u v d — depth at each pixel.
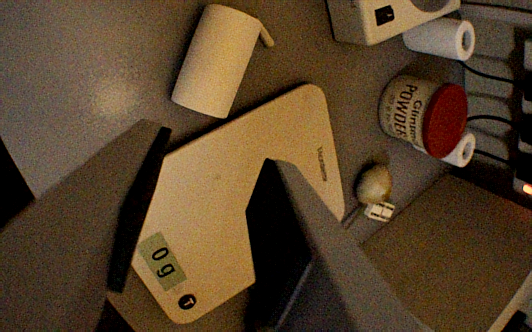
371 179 0.413
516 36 0.399
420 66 0.437
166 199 0.291
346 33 0.327
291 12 0.315
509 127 0.477
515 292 0.348
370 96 0.403
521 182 0.459
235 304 0.398
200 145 0.292
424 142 0.370
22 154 0.232
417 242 0.462
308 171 0.363
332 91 0.371
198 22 0.274
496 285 0.366
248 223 0.069
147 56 0.262
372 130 0.423
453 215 0.480
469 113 0.535
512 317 0.401
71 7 0.219
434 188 0.537
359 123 0.407
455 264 0.413
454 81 0.493
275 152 0.334
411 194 0.518
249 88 0.319
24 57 0.212
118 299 0.315
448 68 0.474
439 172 0.546
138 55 0.258
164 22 0.260
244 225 0.343
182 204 0.300
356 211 0.457
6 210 0.971
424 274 0.416
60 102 0.237
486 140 0.528
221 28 0.245
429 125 0.356
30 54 0.214
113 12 0.237
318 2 0.326
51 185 0.252
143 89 0.269
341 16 0.321
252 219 0.067
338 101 0.379
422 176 0.520
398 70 0.416
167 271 0.313
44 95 0.229
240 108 0.321
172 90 0.282
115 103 0.261
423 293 0.394
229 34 0.246
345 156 0.412
